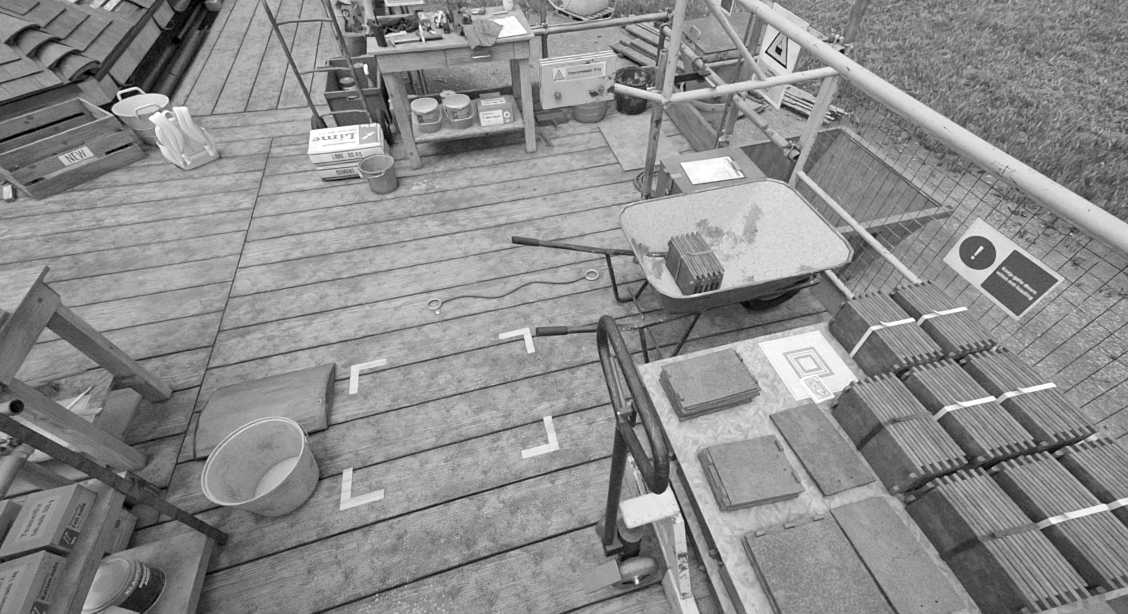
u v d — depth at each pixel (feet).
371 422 7.039
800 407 5.294
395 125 12.344
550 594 5.594
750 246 7.463
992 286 5.620
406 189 10.868
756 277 7.193
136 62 13.366
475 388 7.379
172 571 5.517
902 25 36.463
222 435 6.773
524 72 10.451
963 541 4.153
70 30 11.958
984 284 5.696
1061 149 25.825
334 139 10.735
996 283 5.574
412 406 7.194
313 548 5.975
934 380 4.939
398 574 5.762
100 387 6.698
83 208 10.405
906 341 5.254
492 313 8.385
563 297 8.620
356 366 7.685
